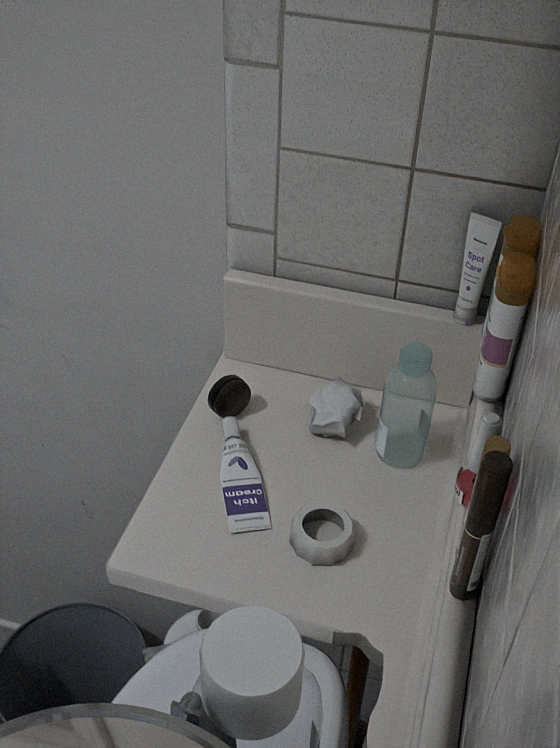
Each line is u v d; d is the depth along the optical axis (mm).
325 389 781
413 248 748
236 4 658
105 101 753
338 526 706
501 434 638
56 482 1133
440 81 650
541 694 256
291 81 684
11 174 833
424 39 634
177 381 947
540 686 260
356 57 657
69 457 1091
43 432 1074
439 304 776
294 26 656
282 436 785
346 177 723
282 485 739
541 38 611
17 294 934
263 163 738
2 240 891
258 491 726
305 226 765
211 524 704
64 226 855
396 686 599
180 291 865
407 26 632
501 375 657
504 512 490
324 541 669
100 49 723
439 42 633
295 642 348
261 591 656
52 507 1172
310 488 737
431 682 495
